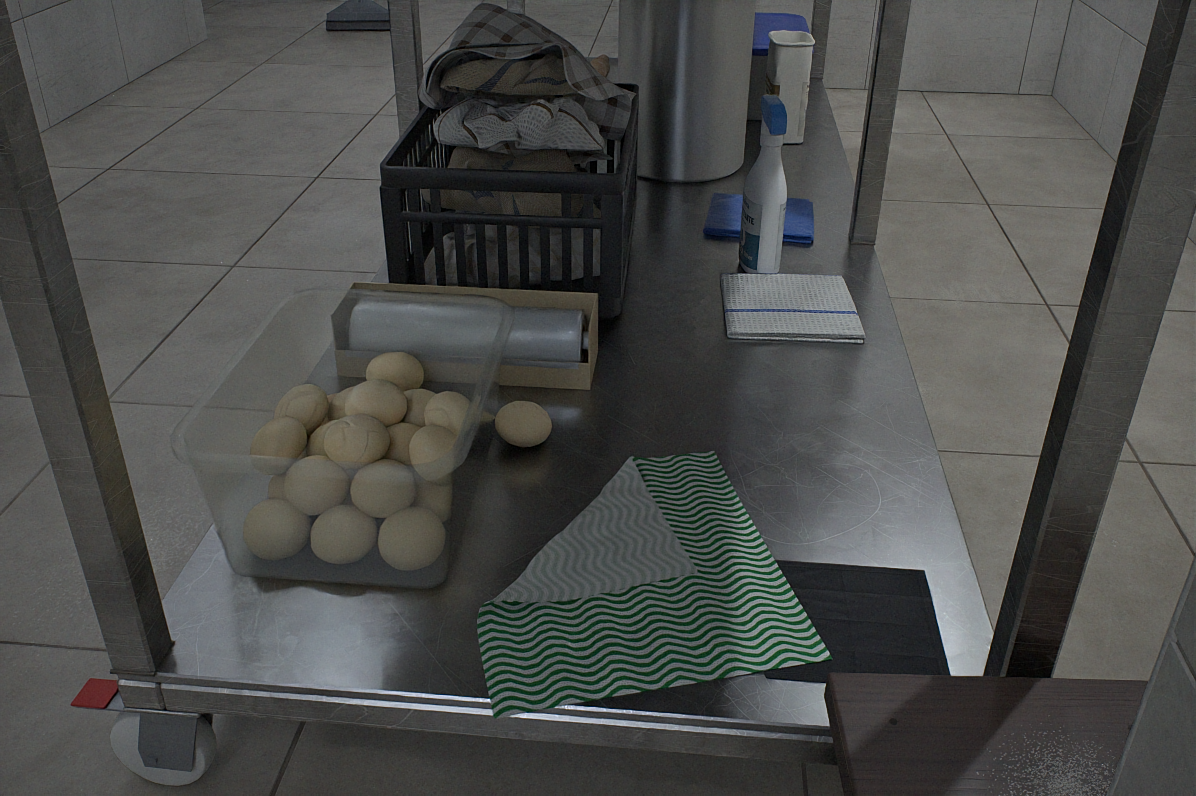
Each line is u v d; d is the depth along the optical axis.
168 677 0.955
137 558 0.911
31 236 0.743
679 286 1.649
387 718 0.951
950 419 1.664
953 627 1.010
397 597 1.042
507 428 1.235
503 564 1.085
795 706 0.926
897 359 1.455
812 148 2.224
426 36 3.856
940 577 1.071
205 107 3.083
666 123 1.985
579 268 1.613
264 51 3.655
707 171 2.034
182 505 1.466
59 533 1.412
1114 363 0.709
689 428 1.304
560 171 1.550
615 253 1.482
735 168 2.078
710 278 1.674
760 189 1.608
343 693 0.943
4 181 0.723
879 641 0.993
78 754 1.103
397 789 1.068
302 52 3.645
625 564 1.080
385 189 1.462
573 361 1.390
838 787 1.073
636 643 0.987
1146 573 1.354
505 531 1.131
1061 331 1.922
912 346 1.868
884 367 1.436
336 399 1.202
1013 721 0.782
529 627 1.004
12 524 1.428
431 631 1.002
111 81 3.198
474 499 1.179
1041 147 2.810
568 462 1.241
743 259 1.687
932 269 2.146
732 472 1.225
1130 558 1.380
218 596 1.042
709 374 1.417
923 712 0.789
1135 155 0.650
